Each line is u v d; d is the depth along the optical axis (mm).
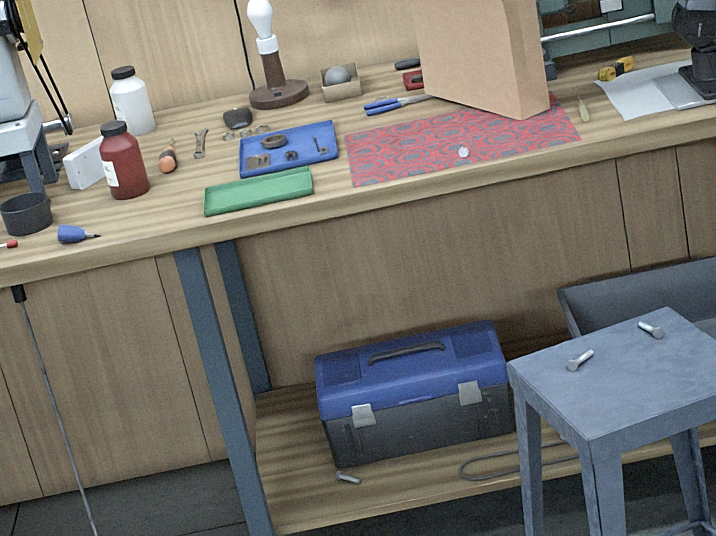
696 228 3711
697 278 3492
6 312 3677
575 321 3513
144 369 3759
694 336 2590
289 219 2828
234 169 3054
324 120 3215
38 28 3102
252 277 3684
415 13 3138
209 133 3287
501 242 3692
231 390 2985
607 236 3704
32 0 3396
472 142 2925
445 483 3197
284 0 3433
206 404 3806
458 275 3717
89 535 3673
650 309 3514
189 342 3739
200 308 2915
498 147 2874
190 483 3797
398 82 3346
